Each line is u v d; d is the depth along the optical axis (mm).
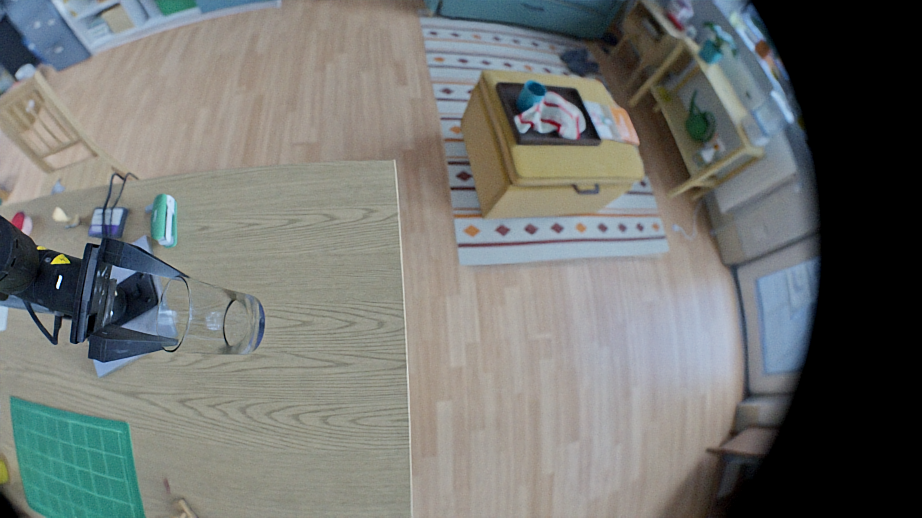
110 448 395
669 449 971
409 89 1554
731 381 1040
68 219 509
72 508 337
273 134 1464
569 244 1293
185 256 512
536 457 1022
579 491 956
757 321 1021
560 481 980
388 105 1518
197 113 1522
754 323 1044
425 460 1036
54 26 1350
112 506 355
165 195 506
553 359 1147
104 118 1551
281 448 420
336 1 1830
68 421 401
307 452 419
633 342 1154
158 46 1749
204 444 416
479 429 1070
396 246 519
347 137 1455
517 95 1004
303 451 419
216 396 442
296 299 492
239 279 501
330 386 452
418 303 1223
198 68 1641
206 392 443
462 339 1180
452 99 1531
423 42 1682
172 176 562
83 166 917
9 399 397
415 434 1069
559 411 1078
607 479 961
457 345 1173
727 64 941
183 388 443
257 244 519
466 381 1129
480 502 972
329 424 434
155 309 467
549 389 1109
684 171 1455
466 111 1290
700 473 892
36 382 420
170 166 1419
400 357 466
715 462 895
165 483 386
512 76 1051
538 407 1088
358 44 1670
